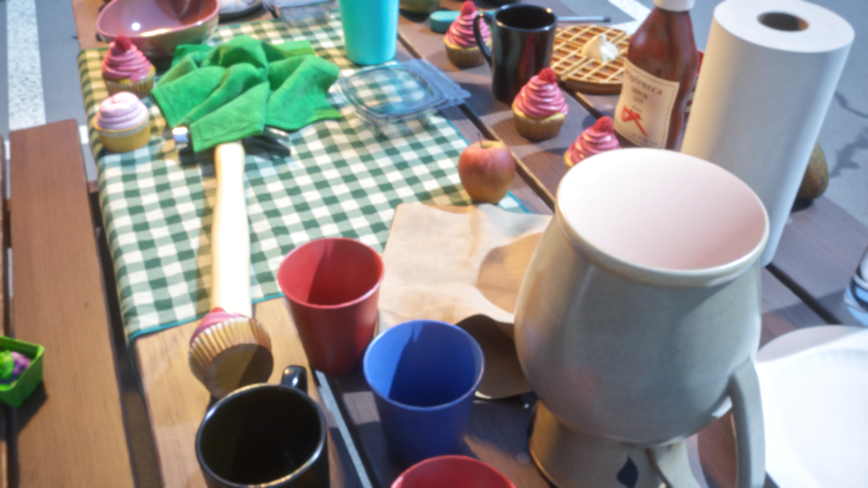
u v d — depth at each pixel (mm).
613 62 1060
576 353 452
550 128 921
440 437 541
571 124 960
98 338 1076
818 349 639
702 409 456
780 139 655
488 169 792
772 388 608
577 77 1029
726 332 435
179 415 617
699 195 458
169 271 746
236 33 1149
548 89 909
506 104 996
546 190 855
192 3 1125
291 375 529
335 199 837
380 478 576
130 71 971
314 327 603
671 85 814
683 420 458
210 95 950
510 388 633
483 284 732
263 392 509
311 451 530
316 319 594
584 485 549
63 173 1380
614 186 464
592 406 462
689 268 408
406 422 526
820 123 666
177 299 717
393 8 1034
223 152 858
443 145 920
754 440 469
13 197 1324
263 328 623
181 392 635
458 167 815
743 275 428
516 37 930
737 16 654
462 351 570
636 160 486
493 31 954
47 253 1213
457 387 589
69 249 1221
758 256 423
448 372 589
